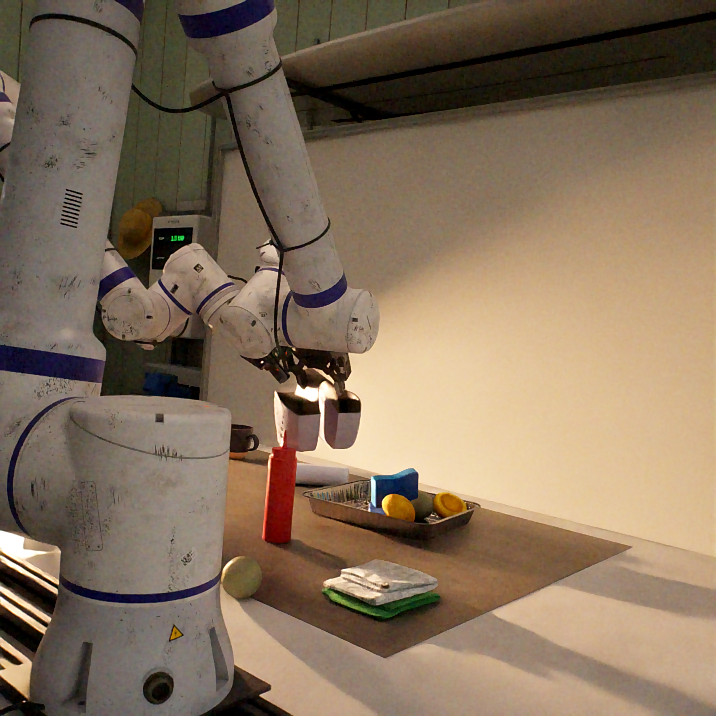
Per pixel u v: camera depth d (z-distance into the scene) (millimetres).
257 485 1856
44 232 814
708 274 1561
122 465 691
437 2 2845
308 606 1107
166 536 704
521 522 1700
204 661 732
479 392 1916
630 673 971
